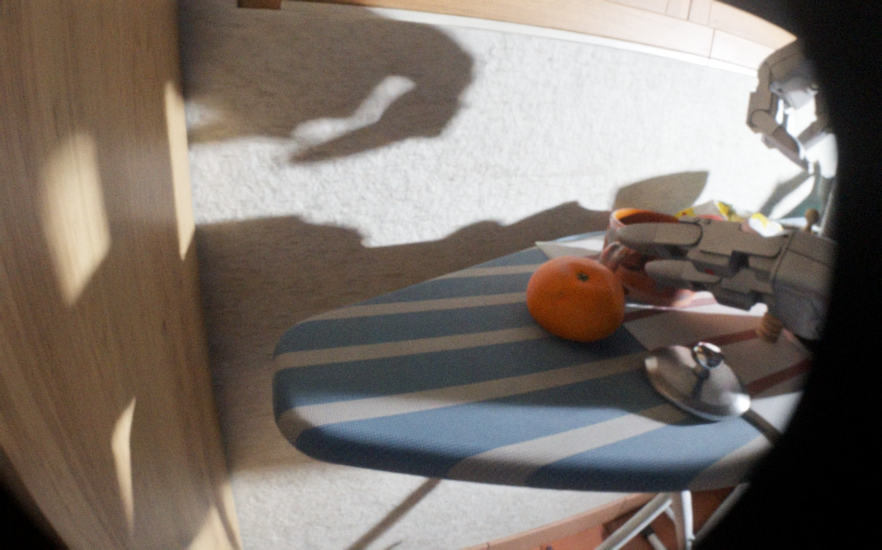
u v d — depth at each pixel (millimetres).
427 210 491
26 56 122
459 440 196
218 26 370
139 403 226
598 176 533
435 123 454
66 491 130
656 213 376
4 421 102
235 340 493
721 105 545
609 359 259
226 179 422
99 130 187
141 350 238
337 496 643
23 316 120
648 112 517
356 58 410
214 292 464
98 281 183
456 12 436
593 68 475
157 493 238
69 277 155
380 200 472
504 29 454
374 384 230
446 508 730
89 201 176
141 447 221
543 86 469
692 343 273
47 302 136
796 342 262
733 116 559
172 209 330
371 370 241
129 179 230
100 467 164
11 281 115
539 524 852
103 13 186
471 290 336
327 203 458
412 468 192
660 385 227
